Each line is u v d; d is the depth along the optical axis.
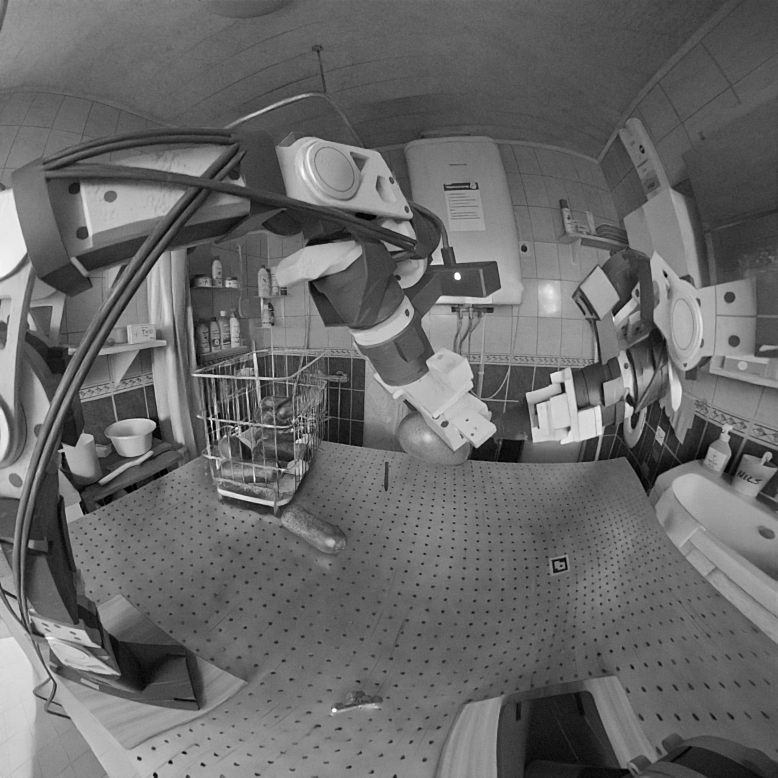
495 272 0.191
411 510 0.507
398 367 0.224
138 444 0.885
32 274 0.087
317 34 0.548
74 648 0.077
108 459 0.855
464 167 0.850
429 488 0.573
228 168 0.119
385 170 0.177
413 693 0.102
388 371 0.232
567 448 0.825
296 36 0.565
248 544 0.451
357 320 0.195
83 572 0.314
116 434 0.948
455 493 0.533
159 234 0.108
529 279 1.093
